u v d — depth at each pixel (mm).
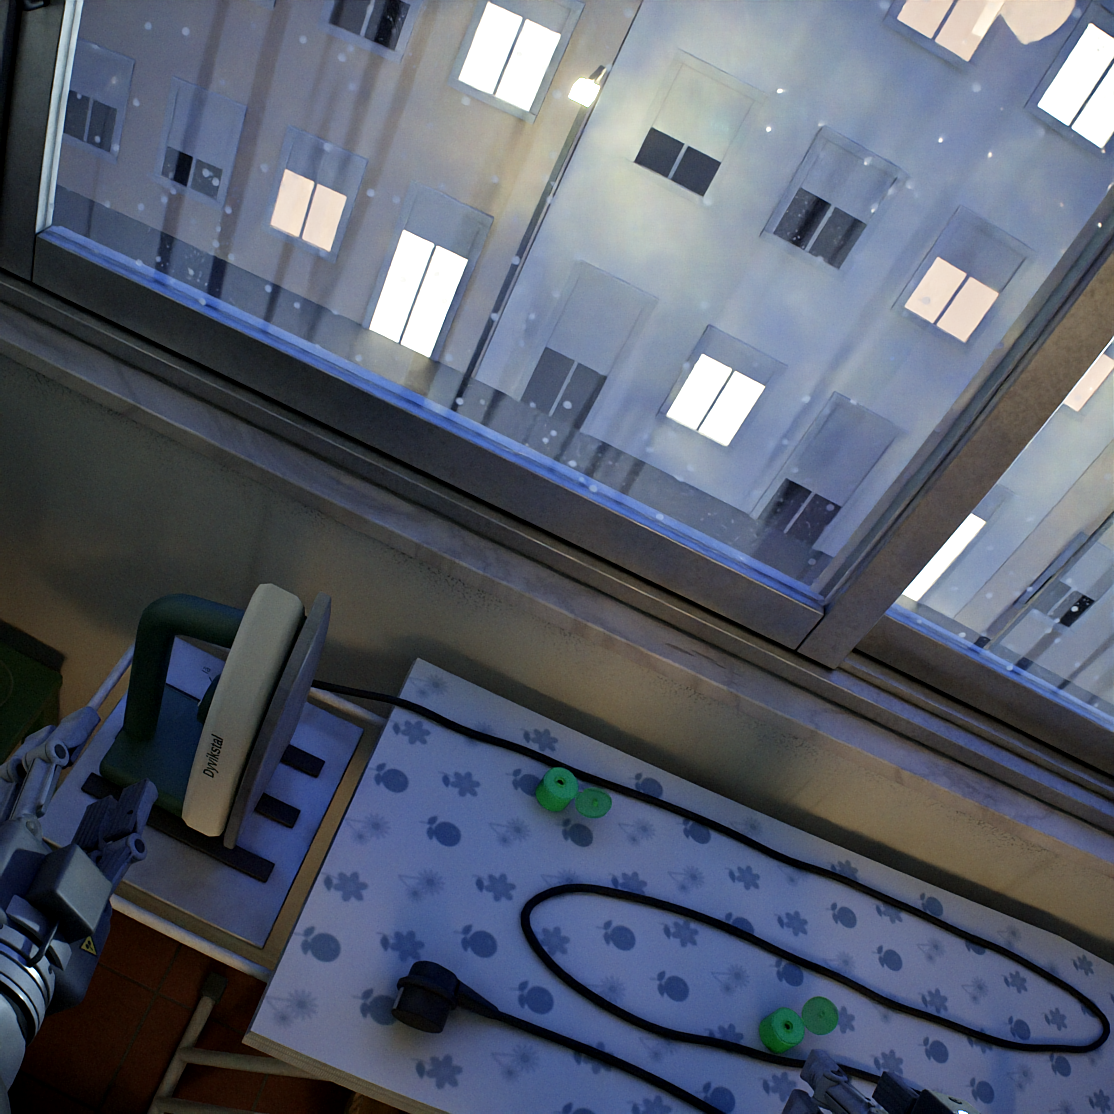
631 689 849
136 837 505
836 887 820
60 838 613
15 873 401
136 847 500
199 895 630
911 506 738
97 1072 1191
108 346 785
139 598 924
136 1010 1277
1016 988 811
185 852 647
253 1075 1283
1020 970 829
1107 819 870
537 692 877
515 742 798
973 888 923
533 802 763
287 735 674
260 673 567
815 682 840
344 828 680
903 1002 756
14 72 661
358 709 795
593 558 825
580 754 817
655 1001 677
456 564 790
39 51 647
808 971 745
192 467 805
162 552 876
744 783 893
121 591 924
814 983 739
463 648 863
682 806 819
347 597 857
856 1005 737
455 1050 595
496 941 664
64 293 778
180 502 833
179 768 668
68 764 484
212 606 582
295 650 556
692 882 767
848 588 791
